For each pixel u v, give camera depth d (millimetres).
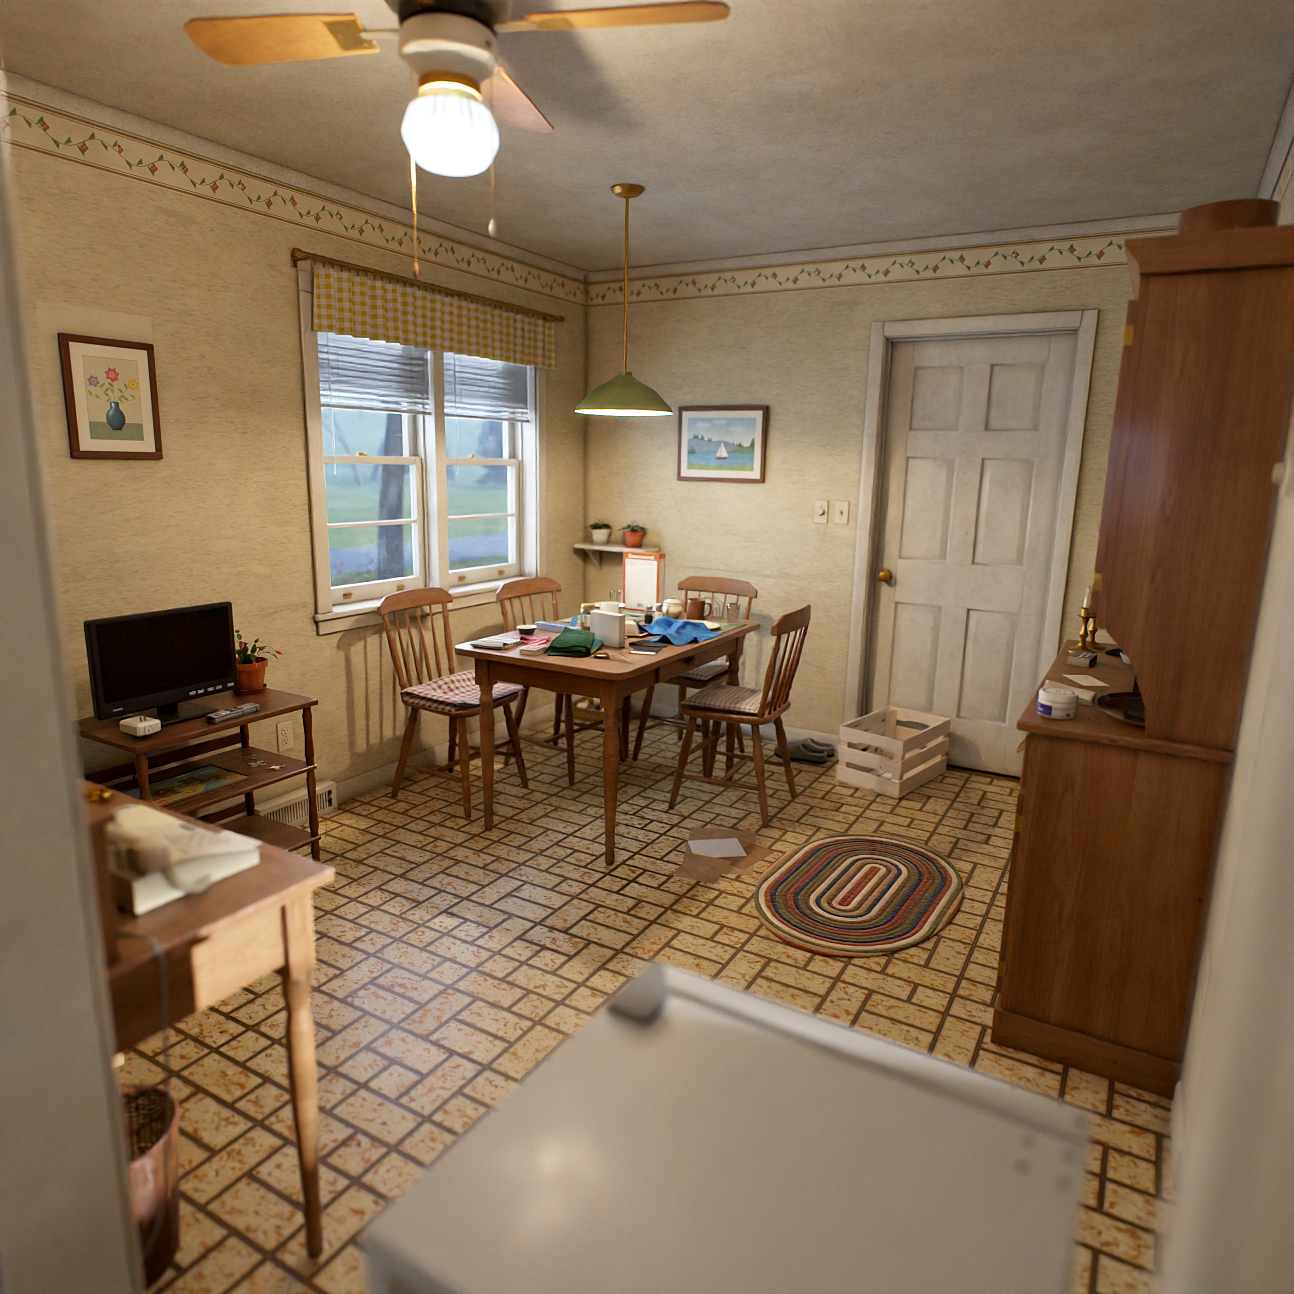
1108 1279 1605
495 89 1929
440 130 1617
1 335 785
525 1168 747
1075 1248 841
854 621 4360
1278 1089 269
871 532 4257
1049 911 2147
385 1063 2137
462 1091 2049
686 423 4631
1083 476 3761
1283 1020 266
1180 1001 2033
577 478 4954
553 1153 764
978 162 2912
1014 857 2203
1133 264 1893
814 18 1996
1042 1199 727
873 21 2003
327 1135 1906
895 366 4151
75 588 2712
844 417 4228
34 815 859
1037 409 3891
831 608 4424
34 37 2164
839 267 4119
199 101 2543
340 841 3360
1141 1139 1945
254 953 1414
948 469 4117
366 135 2789
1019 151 2802
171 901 1367
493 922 2799
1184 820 1965
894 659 4405
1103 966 2106
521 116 2073
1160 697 1958
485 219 3747
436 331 3775
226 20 1666
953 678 4265
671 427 4697
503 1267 655
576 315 4759
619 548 4790
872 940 2727
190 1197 1738
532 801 3795
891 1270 659
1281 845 270
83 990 921
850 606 4373
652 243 4098
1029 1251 678
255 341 3136
